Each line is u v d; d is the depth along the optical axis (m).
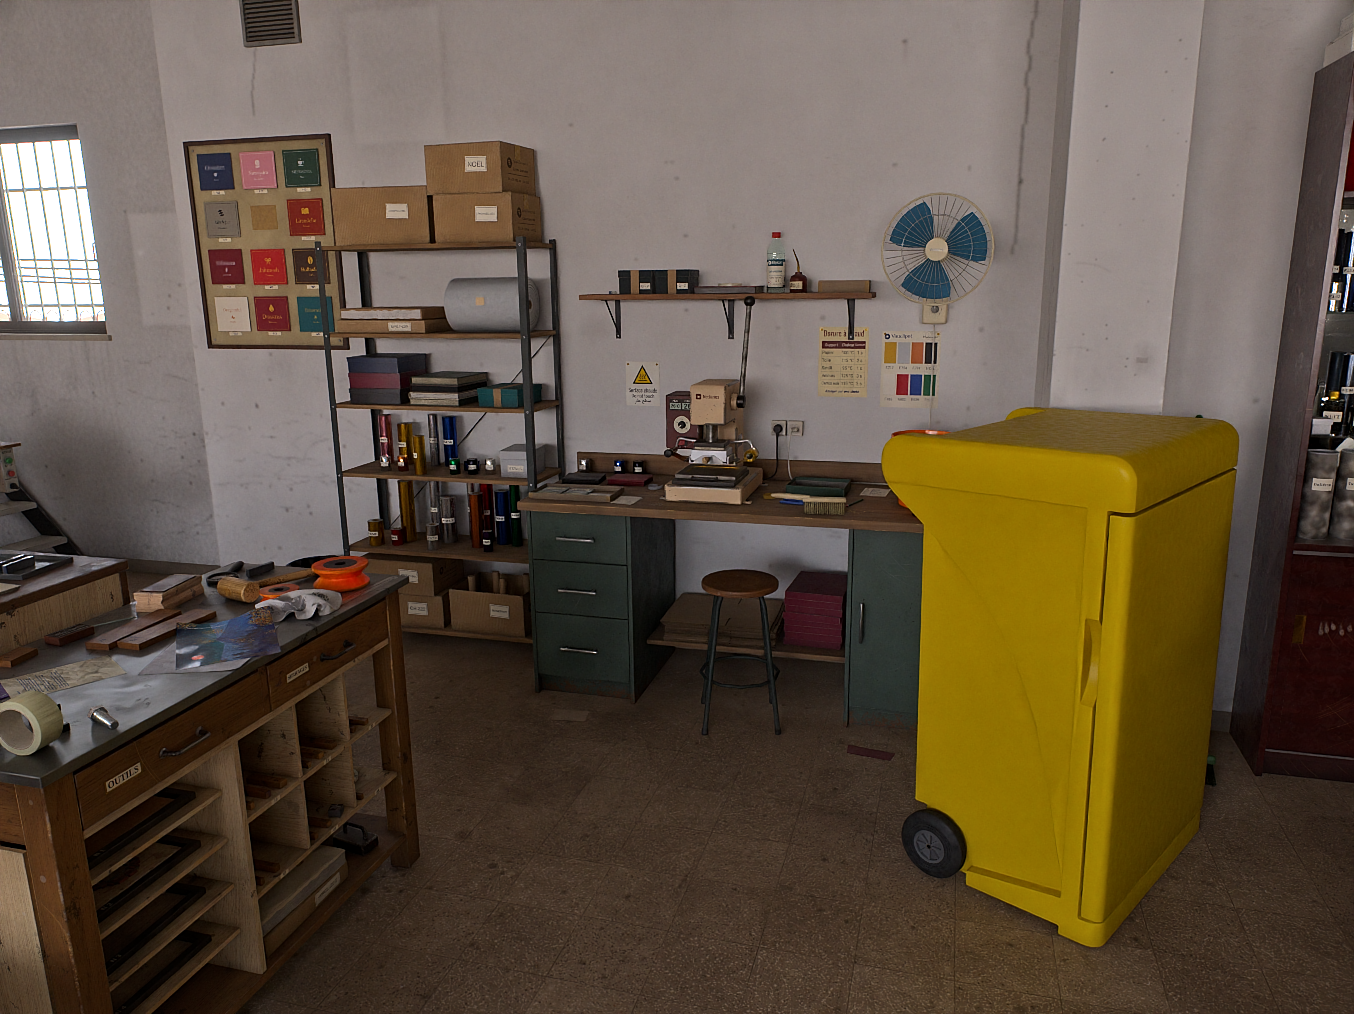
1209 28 3.249
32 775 1.680
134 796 1.906
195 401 5.582
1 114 5.497
